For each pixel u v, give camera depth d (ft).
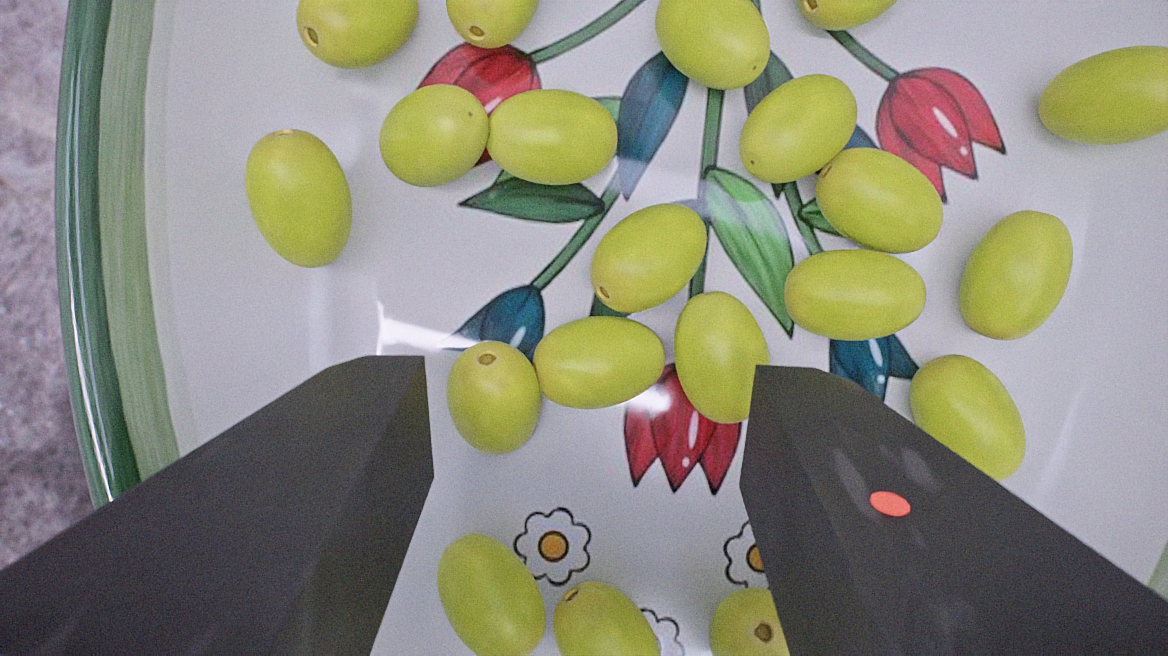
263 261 0.471
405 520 0.352
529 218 0.498
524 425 0.441
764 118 0.443
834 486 0.280
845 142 0.458
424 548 0.497
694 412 0.498
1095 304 0.483
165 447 0.410
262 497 0.266
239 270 0.461
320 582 0.239
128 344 0.400
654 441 0.498
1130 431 0.457
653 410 0.498
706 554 0.498
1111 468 0.459
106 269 0.393
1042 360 0.492
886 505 0.268
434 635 0.490
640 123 0.497
